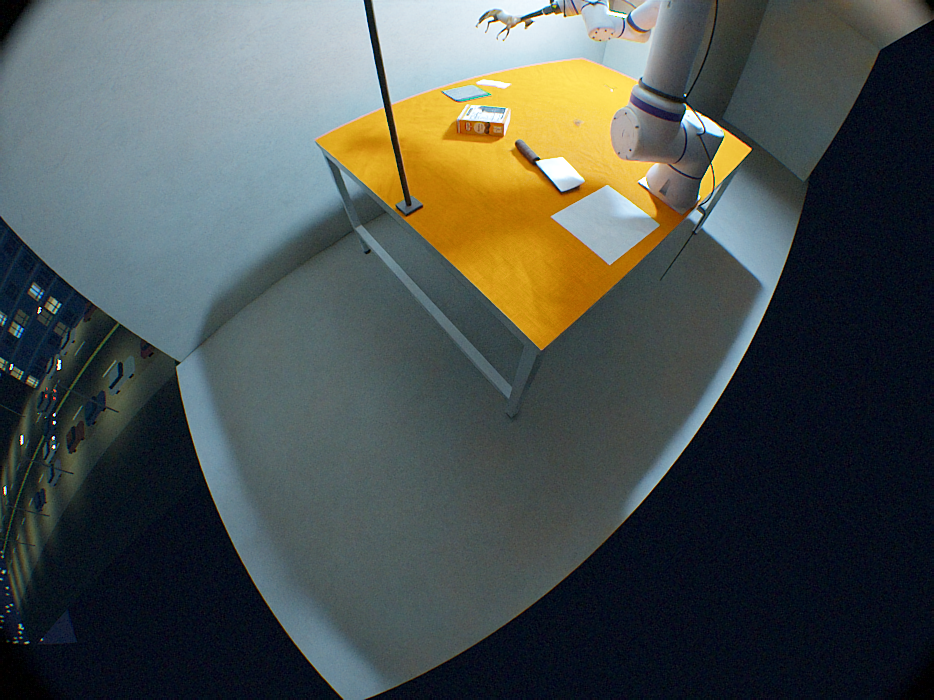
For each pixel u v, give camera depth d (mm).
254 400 1413
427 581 1078
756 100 2387
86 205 557
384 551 1131
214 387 1439
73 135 329
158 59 445
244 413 1381
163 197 875
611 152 1007
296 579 1043
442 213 849
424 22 1062
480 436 1350
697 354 1493
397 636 955
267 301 1676
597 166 959
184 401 1396
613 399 1406
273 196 1331
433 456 1314
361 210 1810
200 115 768
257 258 1515
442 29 1145
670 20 384
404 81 1302
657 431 1330
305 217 1567
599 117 1143
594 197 882
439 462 1303
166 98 595
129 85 420
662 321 1581
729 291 1674
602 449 1309
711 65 1775
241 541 1094
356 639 934
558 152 991
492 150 992
